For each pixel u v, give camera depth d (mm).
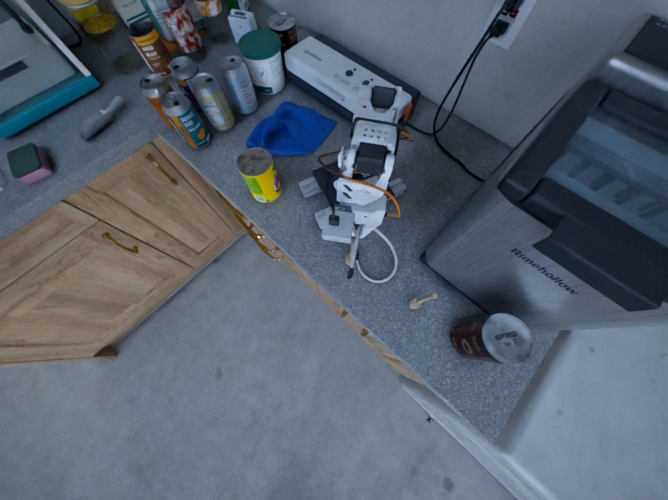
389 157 273
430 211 575
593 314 301
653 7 366
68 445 1181
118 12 806
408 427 1189
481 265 385
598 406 485
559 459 456
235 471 1137
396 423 1195
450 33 563
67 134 674
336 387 1253
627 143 317
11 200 601
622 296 222
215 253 1482
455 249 403
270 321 1372
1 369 1303
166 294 1389
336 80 617
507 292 387
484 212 311
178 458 1157
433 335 479
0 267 679
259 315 1385
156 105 589
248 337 1344
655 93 282
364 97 327
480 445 626
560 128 278
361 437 1177
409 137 333
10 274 702
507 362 360
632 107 288
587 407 484
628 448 460
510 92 562
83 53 796
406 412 1211
